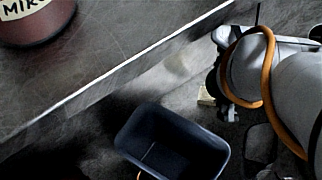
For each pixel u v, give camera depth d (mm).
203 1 418
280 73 356
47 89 378
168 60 931
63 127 871
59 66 391
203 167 919
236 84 443
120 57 390
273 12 1066
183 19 408
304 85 307
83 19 420
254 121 974
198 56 996
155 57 407
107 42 401
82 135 937
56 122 384
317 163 244
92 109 889
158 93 1006
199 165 923
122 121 998
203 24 416
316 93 283
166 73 965
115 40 401
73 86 377
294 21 1122
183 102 1017
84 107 395
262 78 370
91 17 420
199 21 409
